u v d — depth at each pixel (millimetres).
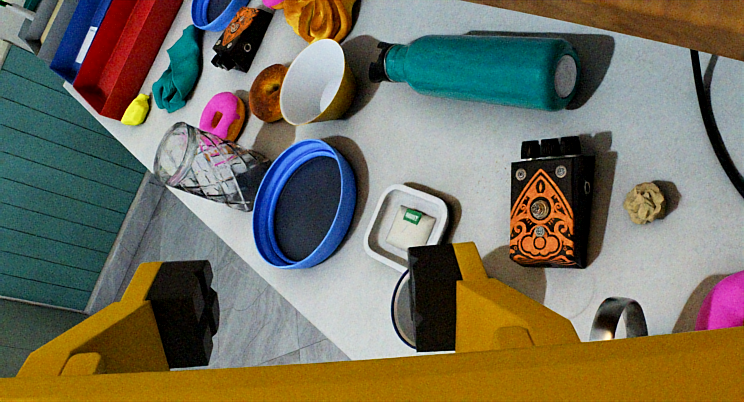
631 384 82
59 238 2830
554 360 87
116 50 1533
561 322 107
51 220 2776
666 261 531
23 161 2605
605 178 590
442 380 85
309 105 903
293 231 868
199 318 125
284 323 2207
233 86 1096
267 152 970
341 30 909
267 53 1052
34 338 2581
